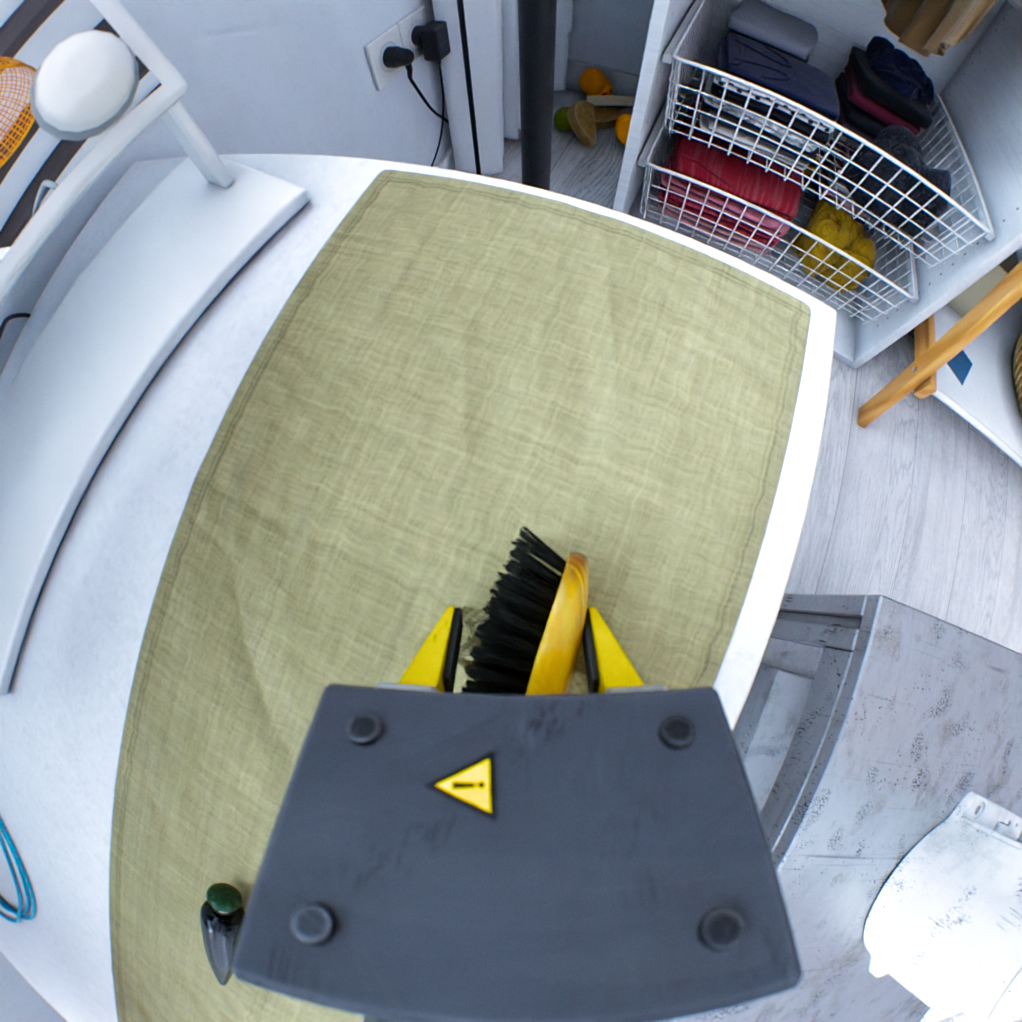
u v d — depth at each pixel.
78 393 0.173
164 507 0.174
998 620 0.638
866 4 0.319
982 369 0.558
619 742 0.068
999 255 0.325
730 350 0.175
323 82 0.384
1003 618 0.637
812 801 0.213
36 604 0.169
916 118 0.374
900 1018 0.149
